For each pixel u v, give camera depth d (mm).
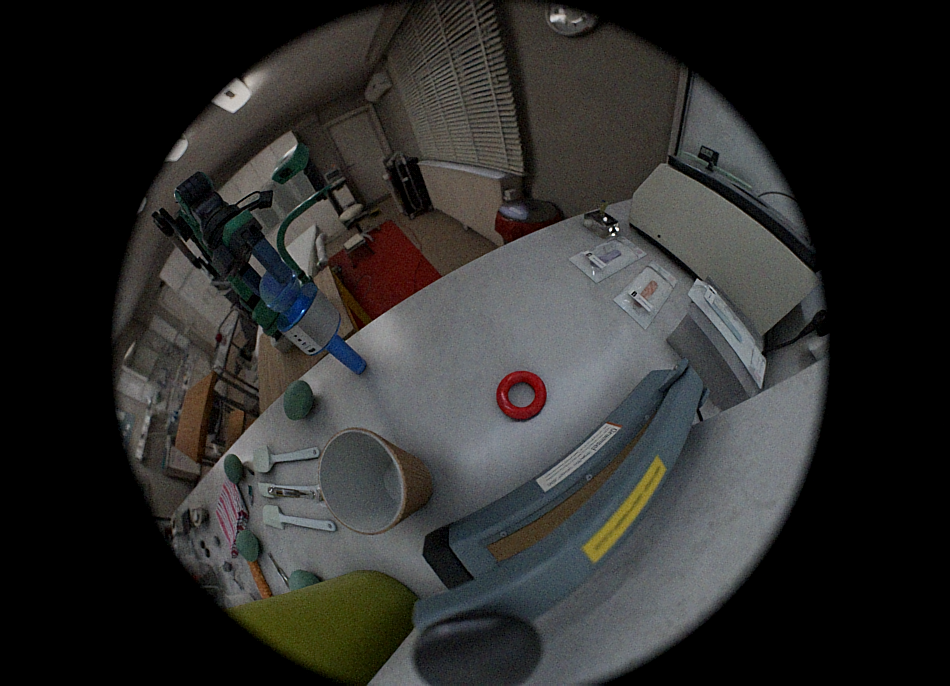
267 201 141
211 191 69
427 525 217
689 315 198
